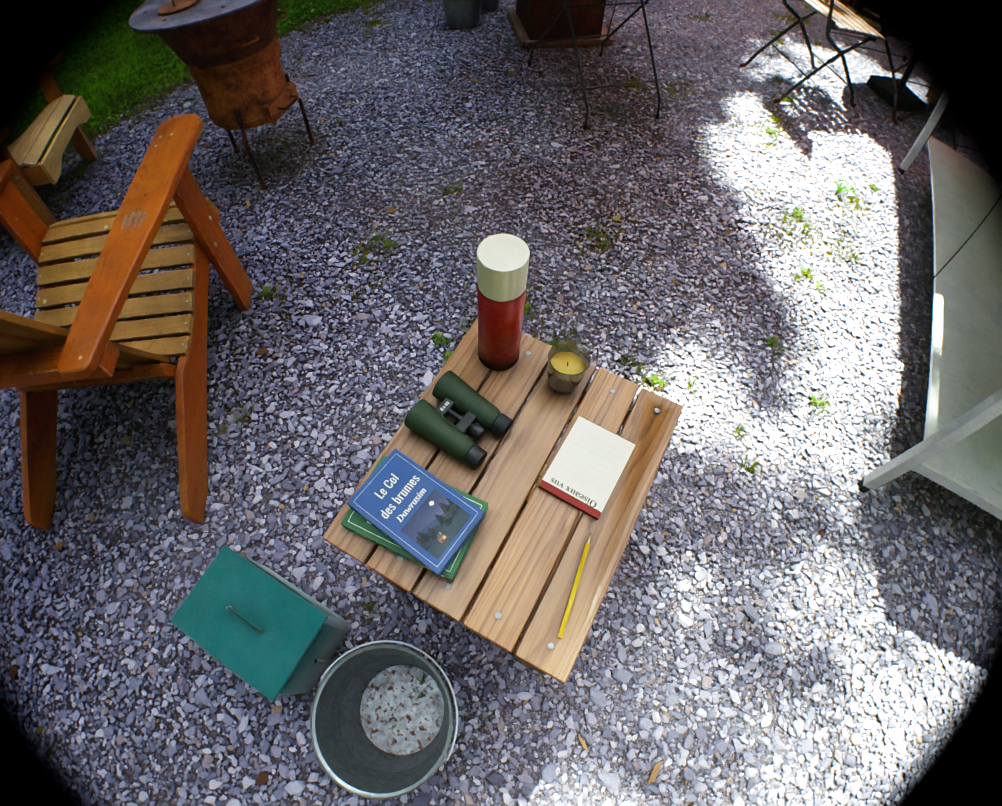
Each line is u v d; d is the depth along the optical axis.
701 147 2.104
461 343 0.918
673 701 1.103
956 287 1.432
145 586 1.227
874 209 1.942
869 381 1.535
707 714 1.090
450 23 2.613
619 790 1.029
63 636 1.149
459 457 0.780
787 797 0.994
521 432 0.832
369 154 2.051
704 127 2.179
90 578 1.231
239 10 1.312
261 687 0.933
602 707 1.101
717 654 1.164
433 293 1.690
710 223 1.853
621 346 1.577
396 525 0.708
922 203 1.985
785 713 1.087
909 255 1.815
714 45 2.607
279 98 1.729
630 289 1.691
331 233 1.820
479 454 0.771
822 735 1.052
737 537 1.299
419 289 1.698
